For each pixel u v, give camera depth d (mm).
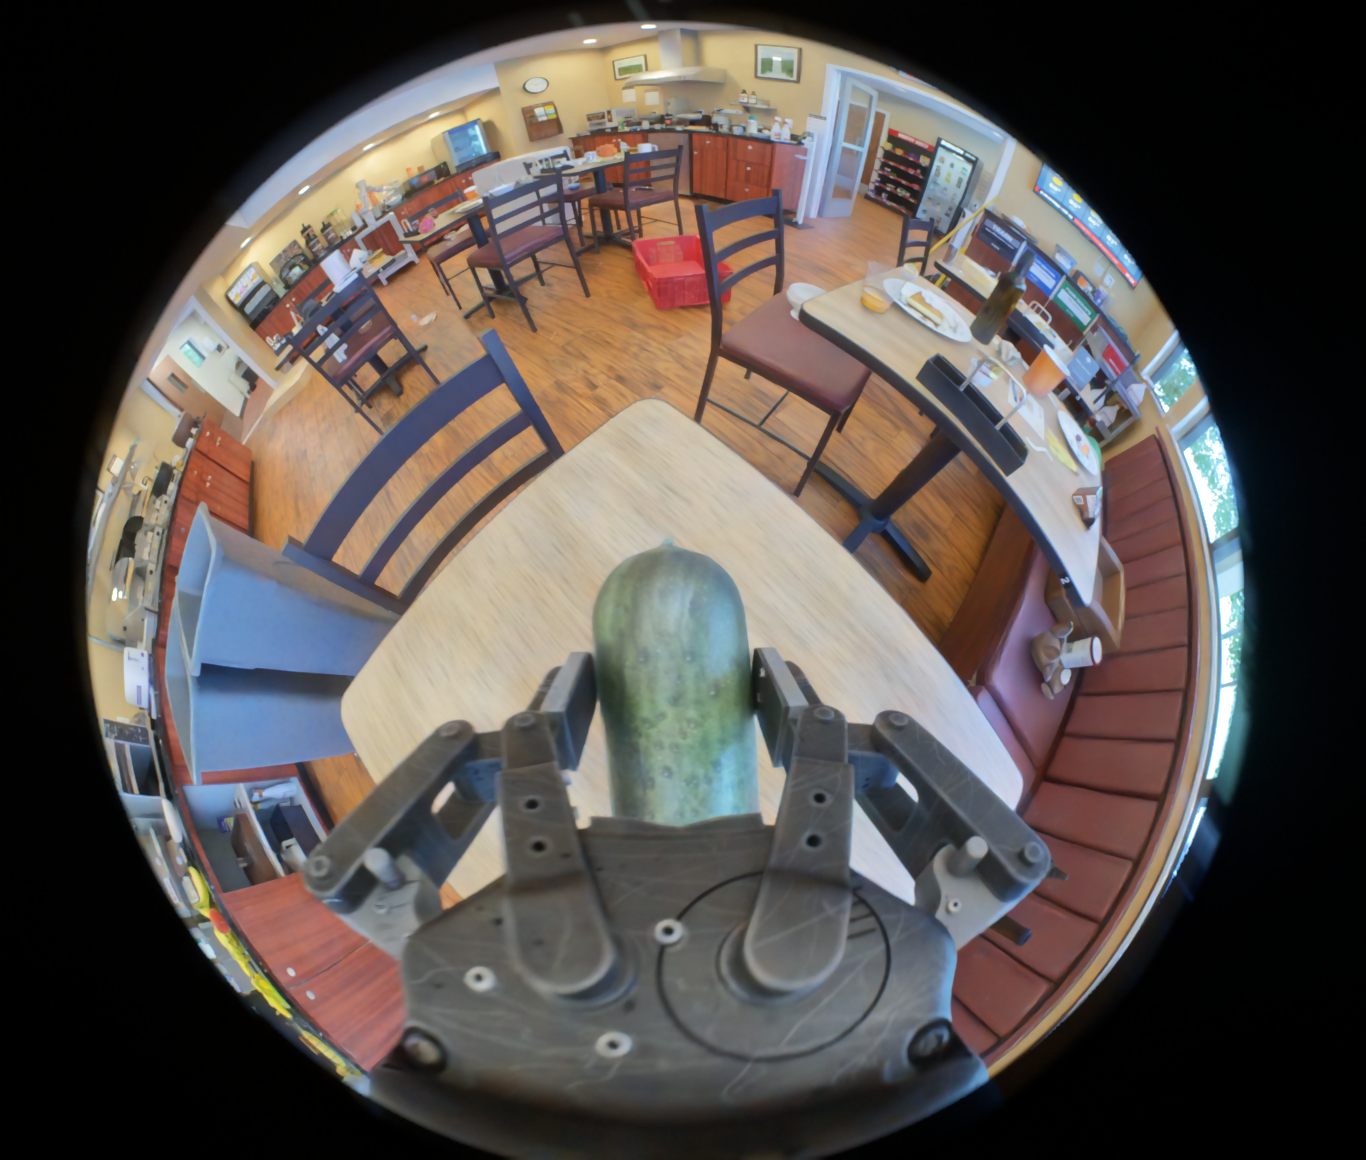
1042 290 667
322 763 1013
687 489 376
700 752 98
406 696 340
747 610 346
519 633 350
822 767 57
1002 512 1127
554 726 86
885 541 1121
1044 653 492
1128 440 529
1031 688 549
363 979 377
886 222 2022
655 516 371
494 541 374
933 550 1107
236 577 339
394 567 1187
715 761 98
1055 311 691
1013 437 346
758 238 605
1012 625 592
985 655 626
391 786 54
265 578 424
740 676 110
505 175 1139
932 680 319
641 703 102
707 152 1317
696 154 1381
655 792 98
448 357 1464
